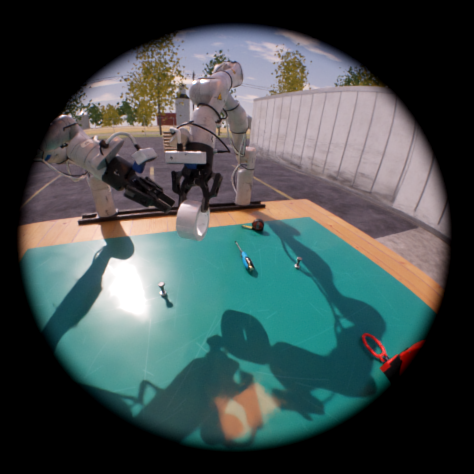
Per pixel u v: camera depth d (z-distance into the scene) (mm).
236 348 436
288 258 758
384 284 651
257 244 832
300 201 1365
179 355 411
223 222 997
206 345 438
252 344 447
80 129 377
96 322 455
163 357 403
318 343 454
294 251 804
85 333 424
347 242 901
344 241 906
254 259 738
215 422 303
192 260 709
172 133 436
